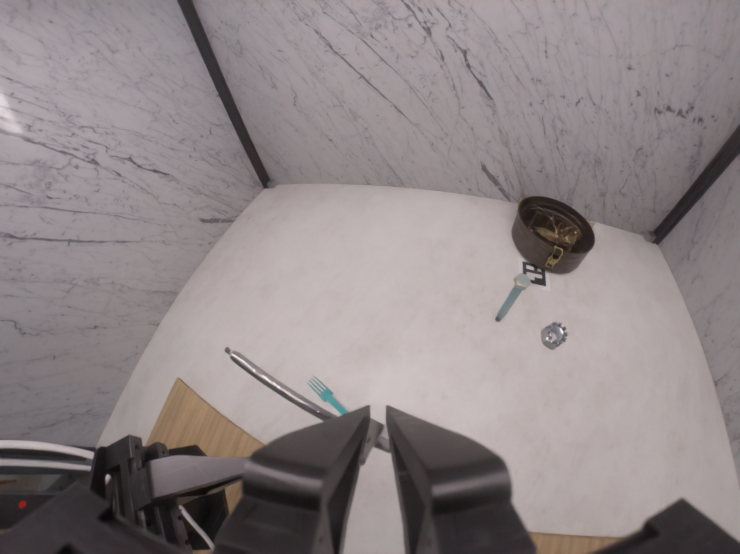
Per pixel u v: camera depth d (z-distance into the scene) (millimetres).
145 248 471
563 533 172
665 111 229
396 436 76
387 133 583
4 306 159
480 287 469
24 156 158
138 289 465
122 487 57
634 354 301
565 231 485
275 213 750
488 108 433
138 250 452
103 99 258
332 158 709
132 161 377
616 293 387
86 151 266
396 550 210
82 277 312
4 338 157
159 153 442
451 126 507
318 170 768
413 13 307
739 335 169
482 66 359
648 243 443
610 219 493
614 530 147
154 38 292
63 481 642
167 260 547
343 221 659
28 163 168
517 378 346
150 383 422
